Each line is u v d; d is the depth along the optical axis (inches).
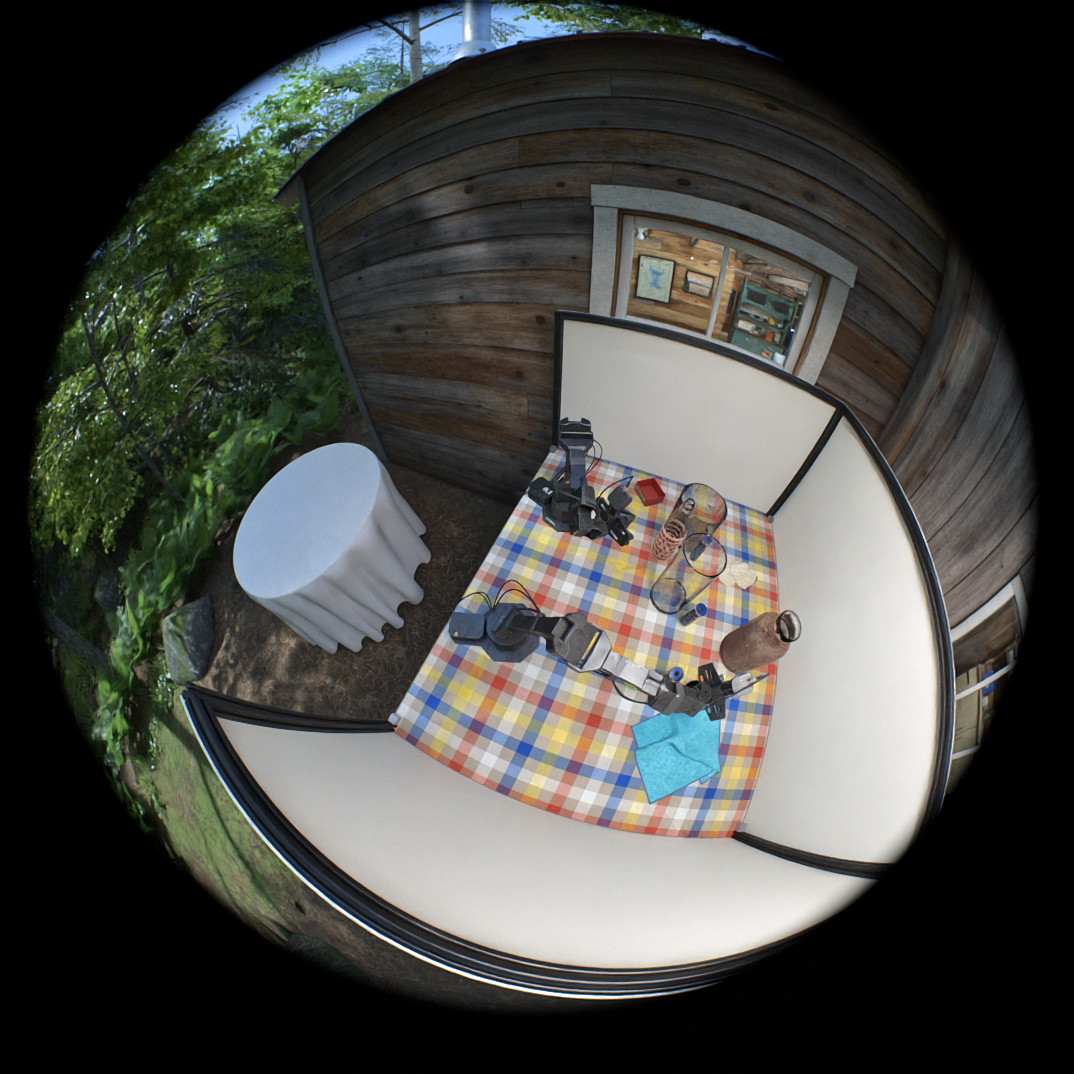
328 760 11.27
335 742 14.38
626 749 24.20
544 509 46.90
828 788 7.32
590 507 27.63
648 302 122.97
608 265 32.24
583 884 6.99
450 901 3.73
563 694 29.22
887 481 14.69
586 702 28.43
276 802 4.41
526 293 41.53
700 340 30.57
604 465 54.05
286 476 61.11
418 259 41.81
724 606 34.74
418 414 78.91
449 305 48.65
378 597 57.63
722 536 42.62
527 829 14.32
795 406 29.73
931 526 11.29
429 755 23.86
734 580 36.91
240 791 3.03
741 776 18.66
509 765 23.63
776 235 16.61
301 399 132.32
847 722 10.63
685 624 32.61
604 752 24.24
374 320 57.87
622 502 25.89
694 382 36.35
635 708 27.41
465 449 81.28
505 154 21.70
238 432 108.10
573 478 29.29
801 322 23.97
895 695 6.52
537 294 41.00
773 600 34.09
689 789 19.37
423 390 70.36
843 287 15.13
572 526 27.17
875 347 17.07
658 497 45.98
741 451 40.02
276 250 138.34
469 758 24.03
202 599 56.38
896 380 16.77
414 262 42.54
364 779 11.87
